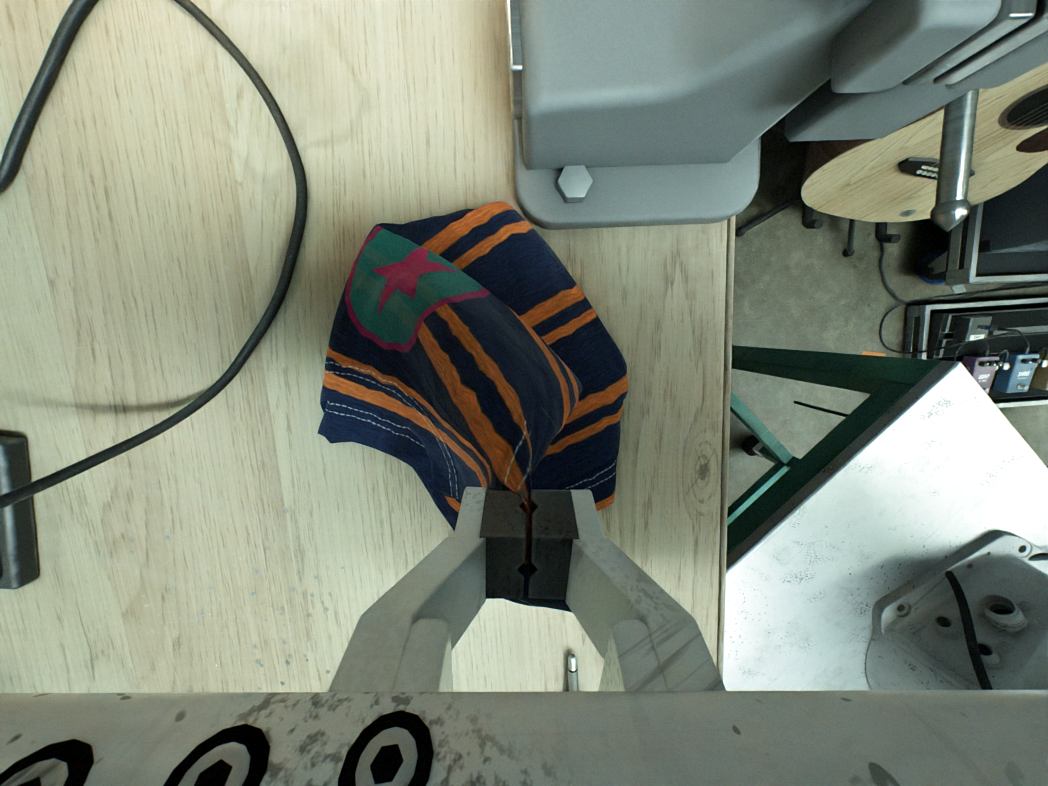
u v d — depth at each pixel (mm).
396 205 201
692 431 224
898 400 363
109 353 206
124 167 194
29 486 153
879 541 368
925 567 373
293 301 206
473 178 200
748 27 111
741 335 1138
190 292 203
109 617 228
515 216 189
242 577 227
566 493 85
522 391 116
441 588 61
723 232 209
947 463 359
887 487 360
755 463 1196
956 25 84
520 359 133
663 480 228
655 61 127
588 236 206
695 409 222
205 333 207
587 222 193
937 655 336
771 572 368
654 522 231
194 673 235
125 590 226
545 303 192
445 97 194
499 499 82
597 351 201
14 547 209
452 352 127
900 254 1120
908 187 794
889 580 374
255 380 211
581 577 72
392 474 221
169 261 201
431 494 207
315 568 228
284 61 190
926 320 1088
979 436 356
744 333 1137
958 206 160
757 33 110
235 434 215
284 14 187
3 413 209
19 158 190
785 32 105
